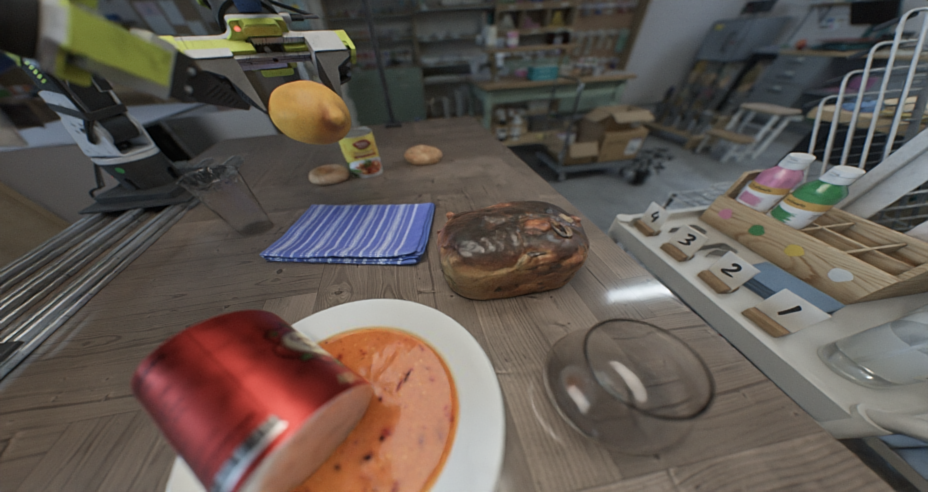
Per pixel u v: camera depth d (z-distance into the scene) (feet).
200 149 4.686
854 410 0.863
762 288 1.315
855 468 0.588
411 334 0.829
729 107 8.205
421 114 11.971
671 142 9.637
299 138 0.945
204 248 1.353
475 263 0.828
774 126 10.267
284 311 1.010
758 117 10.532
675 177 7.487
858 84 9.017
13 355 0.887
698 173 7.612
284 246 1.263
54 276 1.173
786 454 0.612
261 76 11.066
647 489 0.578
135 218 1.566
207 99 0.673
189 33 9.758
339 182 1.879
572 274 0.950
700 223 1.820
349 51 1.053
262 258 1.267
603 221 5.988
